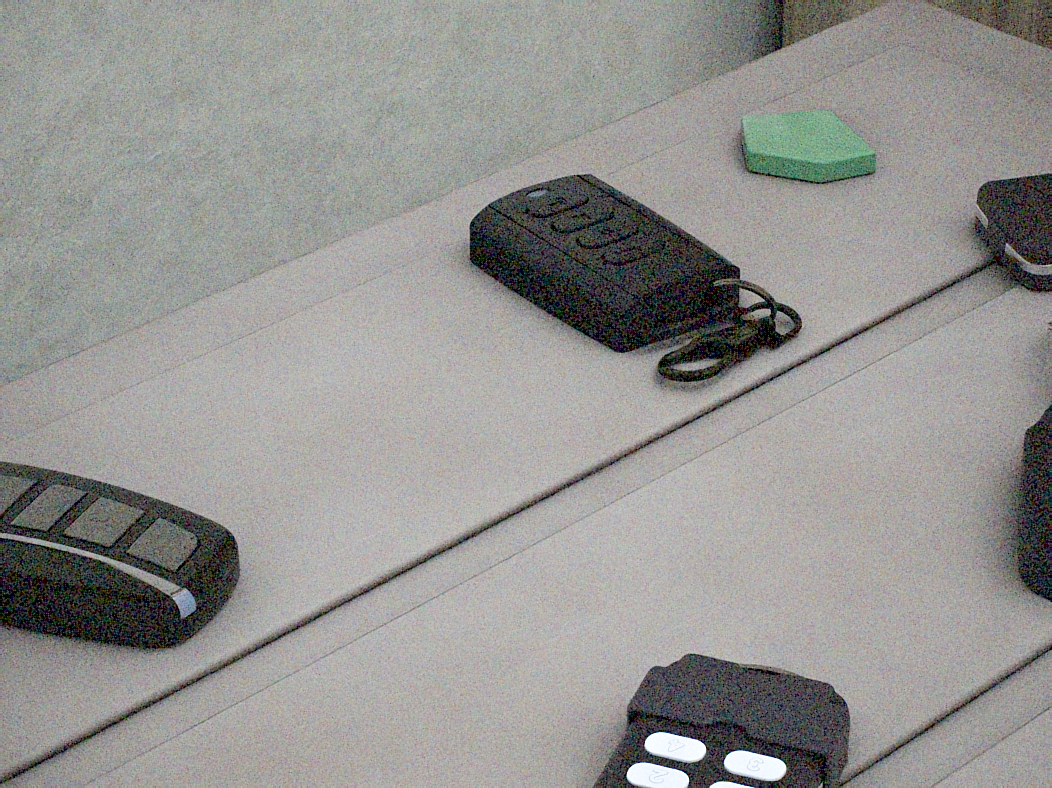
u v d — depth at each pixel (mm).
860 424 644
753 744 530
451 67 931
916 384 658
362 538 607
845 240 714
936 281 697
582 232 691
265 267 907
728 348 662
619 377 661
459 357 668
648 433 641
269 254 906
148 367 671
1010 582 593
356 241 721
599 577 595
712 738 531
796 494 621
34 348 855
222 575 582
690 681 543
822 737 529
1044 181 713
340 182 916
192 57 856
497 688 564
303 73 888
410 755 547
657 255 682
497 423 644
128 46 838
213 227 886
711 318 673
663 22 993
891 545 605
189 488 623
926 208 728
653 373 662
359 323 681
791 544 605
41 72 820
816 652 574
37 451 636
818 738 529
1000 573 596
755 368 664
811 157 737
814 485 623
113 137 846
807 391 661
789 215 725
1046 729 553
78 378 667
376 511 616
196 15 851
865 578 595
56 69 823
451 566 604
